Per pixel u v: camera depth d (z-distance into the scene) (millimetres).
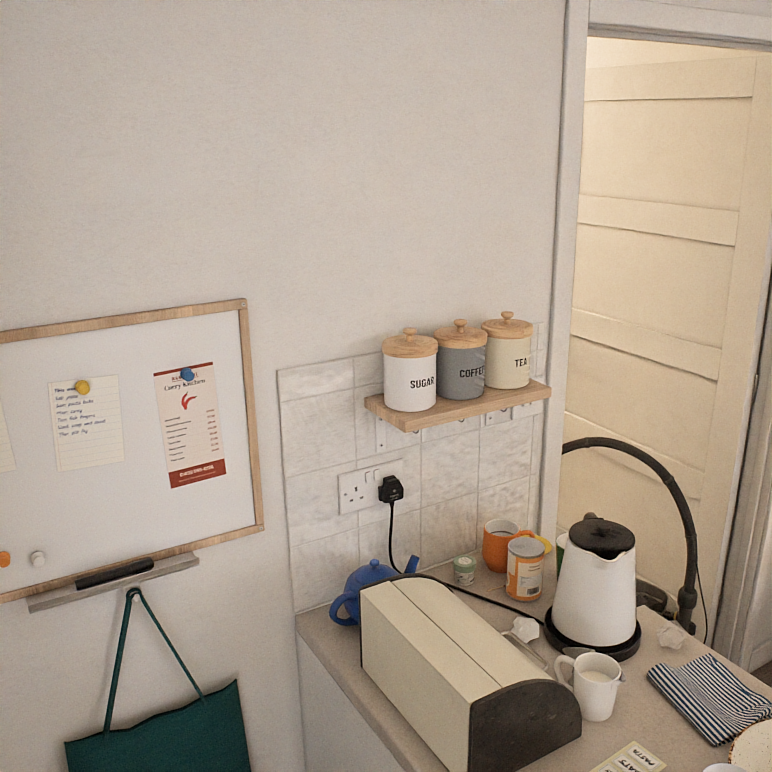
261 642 1489
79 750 1305
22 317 1100
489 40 1369
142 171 1129
